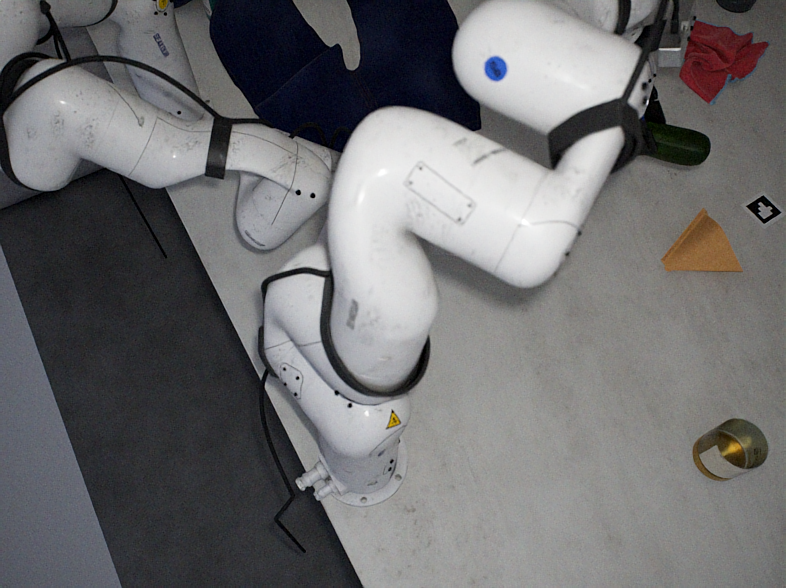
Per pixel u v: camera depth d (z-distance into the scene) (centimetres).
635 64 48.3
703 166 119.7
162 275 204.5
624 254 111.9
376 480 87.7
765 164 120.1
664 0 47.2
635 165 119.6
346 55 129.7
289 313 62.6
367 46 130.4
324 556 171.2
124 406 187.0
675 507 94.6
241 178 87.8
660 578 90.7
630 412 100.4
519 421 99.6
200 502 176.4
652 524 93.6
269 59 128.6
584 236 113.2
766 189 117.8
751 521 94.0
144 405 187.2
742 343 105.4
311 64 120.8
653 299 108.4
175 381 190.3
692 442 98.6
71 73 69.9
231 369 192.1
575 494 95.2
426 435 98.5
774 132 123.2
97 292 201.8
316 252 63.3
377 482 89.1
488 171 47.1
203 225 113.1
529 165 48.2
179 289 202.6
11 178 74.0
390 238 49.6
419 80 126.9
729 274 110.5
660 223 114.5
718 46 127.6
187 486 178.1
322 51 129.5
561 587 90.0
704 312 107.6
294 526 174.2
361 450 68.7
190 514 175.1
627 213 115.3
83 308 199.5
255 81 126.2
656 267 110.9
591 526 93.4
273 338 70.2
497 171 47.1
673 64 78.7
